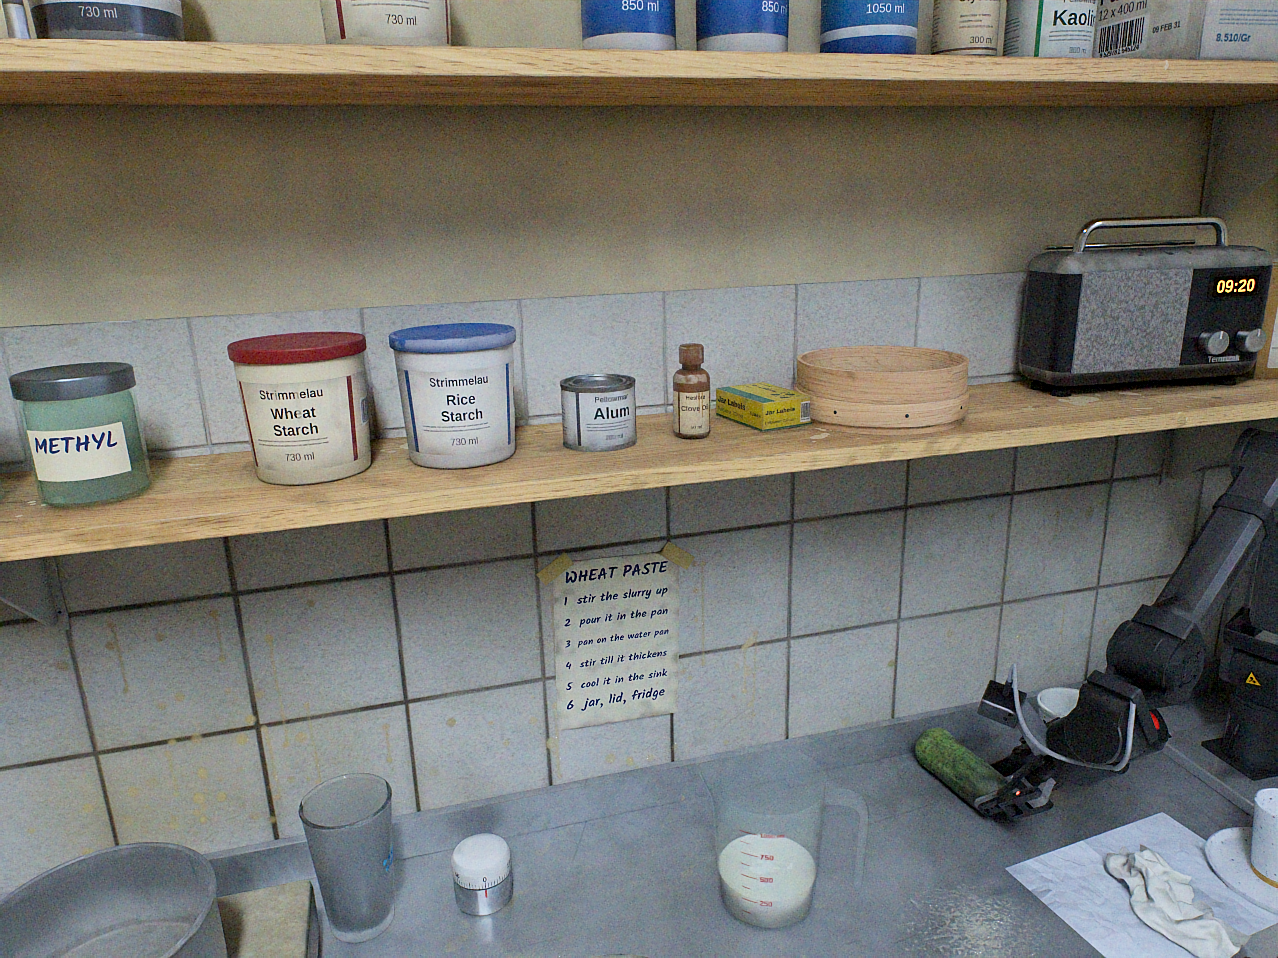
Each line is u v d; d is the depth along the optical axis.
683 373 0.851
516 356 0.922
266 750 0.963
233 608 0.912
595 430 0.827
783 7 0.762
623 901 0.958
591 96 0.798
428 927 0.931
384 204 0.848
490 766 1.044
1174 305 0.978
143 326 0.820
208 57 0.608
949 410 0.868
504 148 0.864
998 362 1.087
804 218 0.968
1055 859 1.000
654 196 0.917
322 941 0.917
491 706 1.023
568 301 0.922
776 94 0.822
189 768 0.945
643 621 1.045
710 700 1.104
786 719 1.142
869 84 0.769
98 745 0.912
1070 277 0.954
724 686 1.104
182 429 0.853
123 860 0.793
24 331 0.795
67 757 0.905
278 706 0.953
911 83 0.770
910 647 1.168
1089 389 1.038
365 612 0.952
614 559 1.013
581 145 0.883
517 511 0.968
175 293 0.820
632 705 1.072
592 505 0.990
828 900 0.951
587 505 0.989
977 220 1.026
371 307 0.871
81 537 0.668
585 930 0.921
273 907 0.864
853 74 0.735
